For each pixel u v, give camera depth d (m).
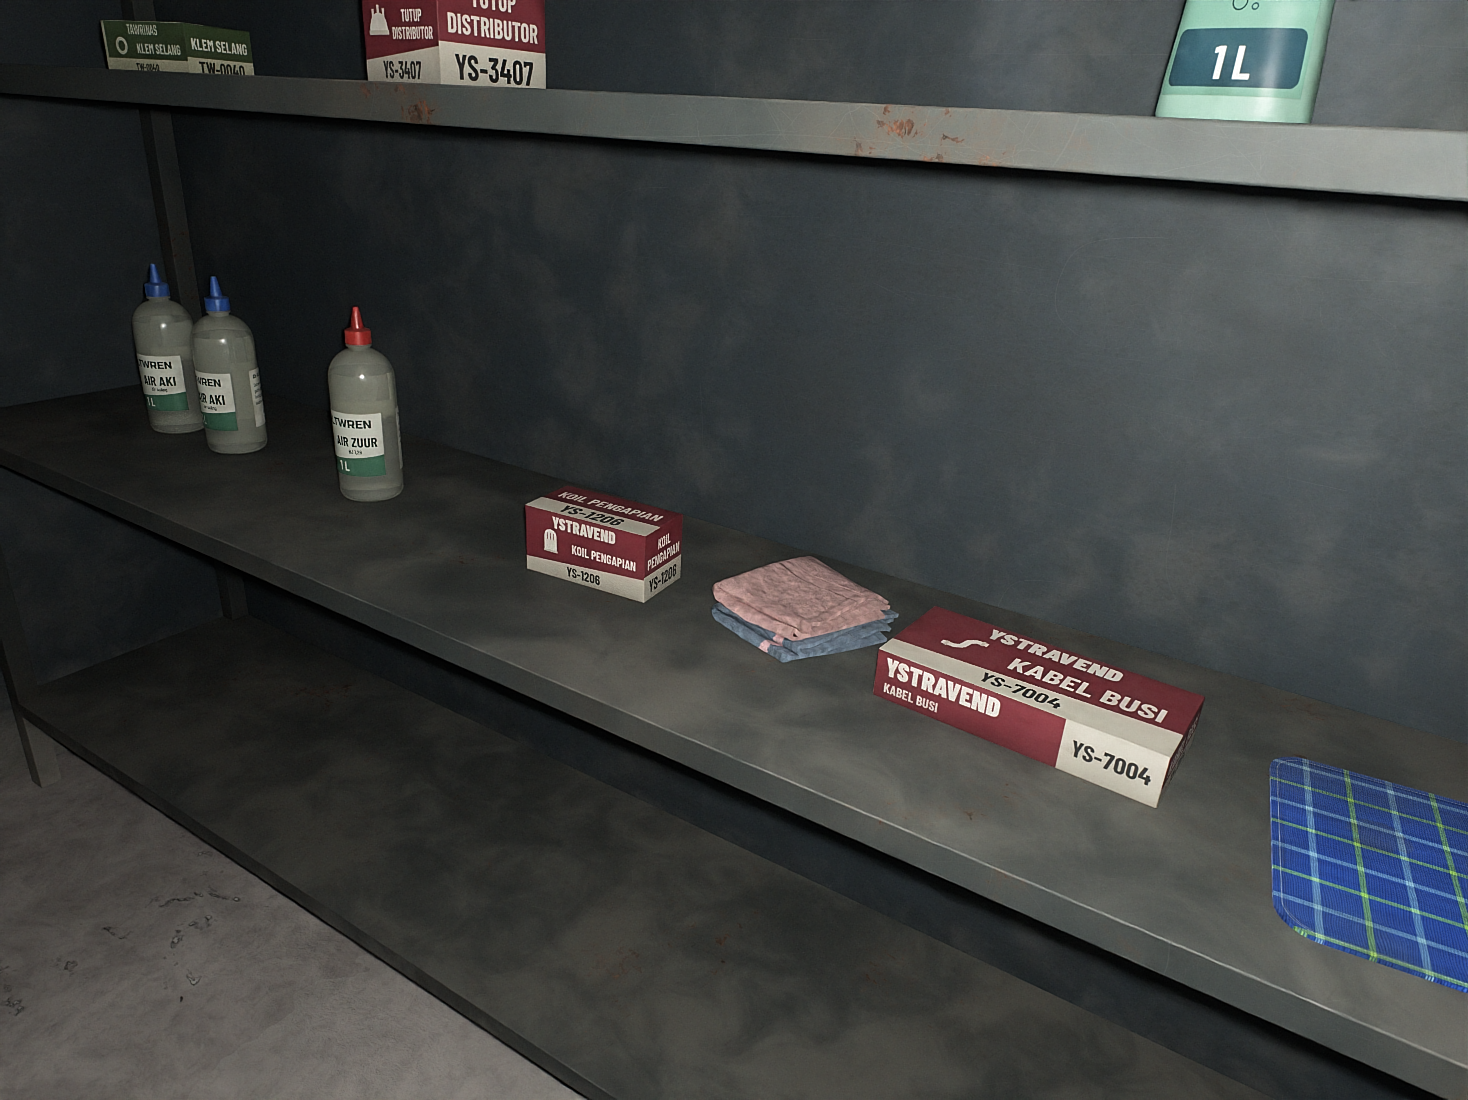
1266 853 0.743
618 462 1.379
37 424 1.510
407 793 1.527
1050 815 0.770
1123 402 0.991
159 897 1.538
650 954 1.260
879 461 1.159
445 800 1.517
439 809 1.497
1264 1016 0.634
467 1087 1.270
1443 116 0.791
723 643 0.996
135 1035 1.311
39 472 1.361
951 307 1.056
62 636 1.802
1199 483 0.976
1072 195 0.957
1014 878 0.704
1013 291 1.015
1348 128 0.470
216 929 1.486
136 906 1.519
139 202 1.721
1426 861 0.741
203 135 1.649
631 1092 1.079
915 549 1.169
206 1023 1.334
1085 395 1.009
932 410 1.104
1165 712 0.827
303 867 1.366
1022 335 1.024
